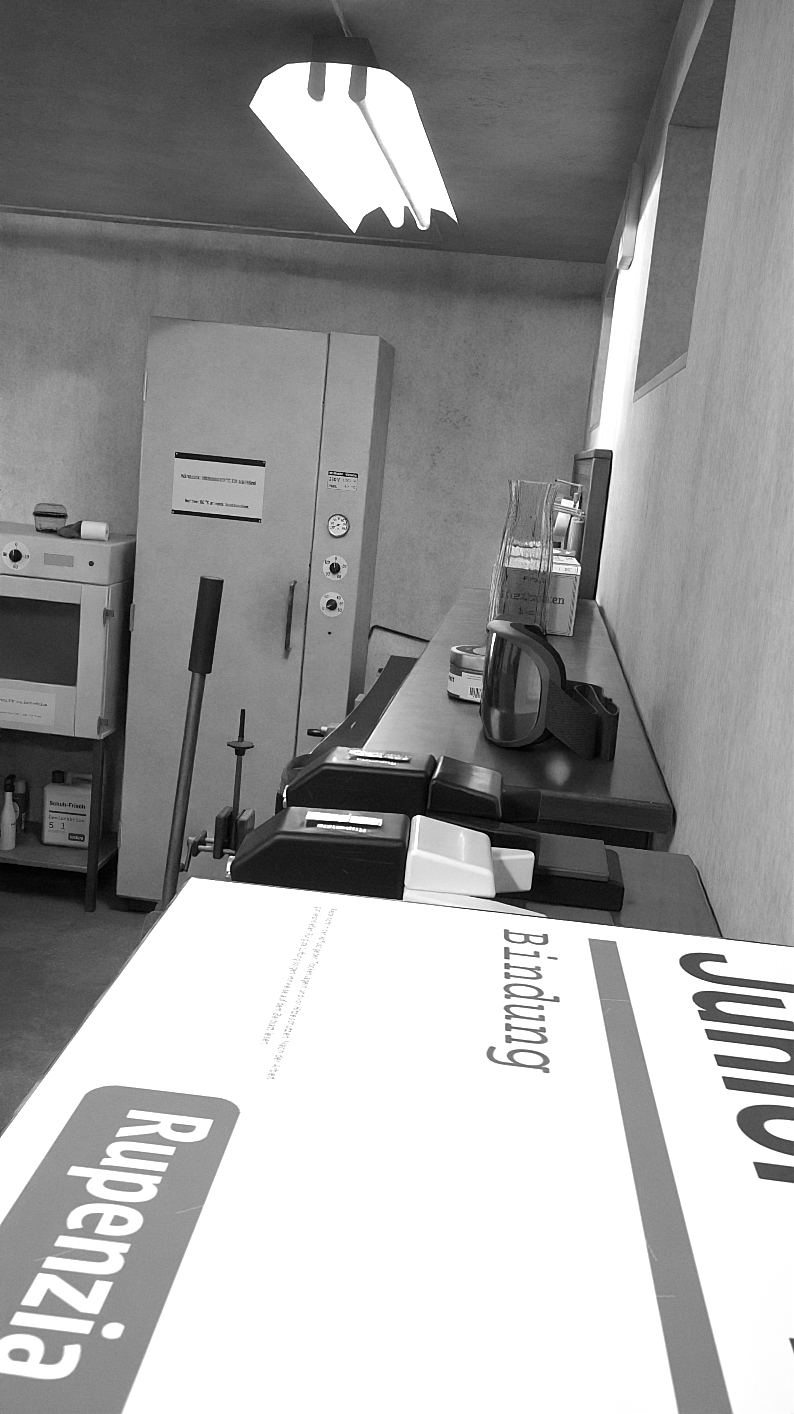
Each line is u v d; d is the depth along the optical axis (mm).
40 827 5032
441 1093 234
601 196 3413
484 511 4717
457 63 2379
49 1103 218
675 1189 210
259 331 4252
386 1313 173
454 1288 180
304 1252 185
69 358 4778
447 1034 257
